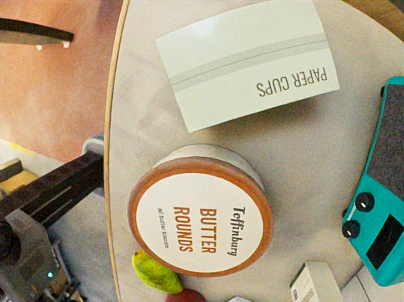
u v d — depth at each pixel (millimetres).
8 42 733
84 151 1038
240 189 191
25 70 1139
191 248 230
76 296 2151
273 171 256
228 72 156
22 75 1158
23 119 1315
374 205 181
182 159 193
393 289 190
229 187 192
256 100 162
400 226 129
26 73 1148
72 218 1637
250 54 148
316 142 233
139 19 204
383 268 136
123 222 329
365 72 186
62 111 1233
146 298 428
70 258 1952
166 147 265
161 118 251
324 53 136
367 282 267
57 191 704
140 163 279
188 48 153
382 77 181
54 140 1338
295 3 123
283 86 154
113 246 362
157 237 231
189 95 168
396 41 152
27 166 1508
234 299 357
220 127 245
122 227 334
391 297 184
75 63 1087
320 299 225
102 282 2021
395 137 153
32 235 402
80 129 1266
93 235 1670
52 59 1088
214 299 386
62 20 966
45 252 452
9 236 303
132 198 213
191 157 193
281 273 329
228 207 200
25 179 1395
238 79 158
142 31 210
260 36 141
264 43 142
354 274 316
